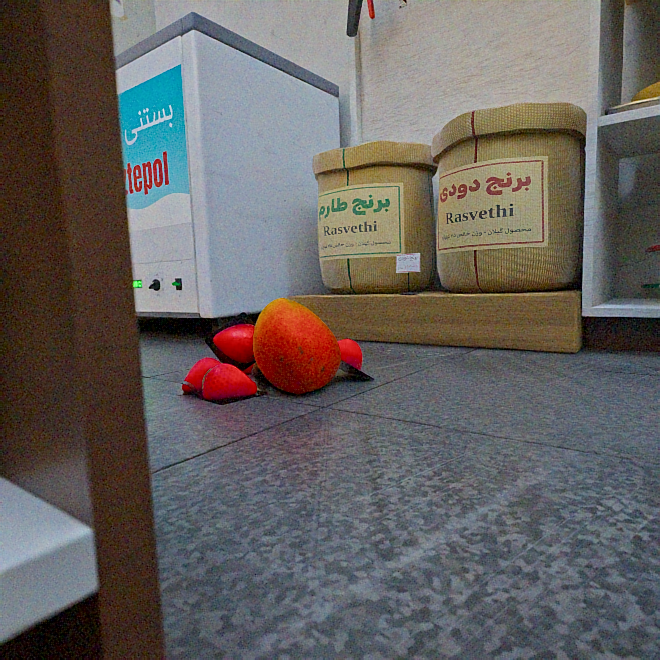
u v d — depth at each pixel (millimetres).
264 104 1387
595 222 946
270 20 1872
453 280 1142
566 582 254
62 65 117
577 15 1240
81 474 129
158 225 1364
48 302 129
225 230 1292
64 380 129
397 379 774
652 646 209
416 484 379
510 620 227
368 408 604
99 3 123
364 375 770
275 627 228
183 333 1605
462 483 378
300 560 282
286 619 233
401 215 1243
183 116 1244
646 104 895
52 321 129
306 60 1791
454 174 1090
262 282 1412
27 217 131
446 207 1120
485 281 1066
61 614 149
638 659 202
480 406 595
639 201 1221
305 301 1347
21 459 154
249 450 468
